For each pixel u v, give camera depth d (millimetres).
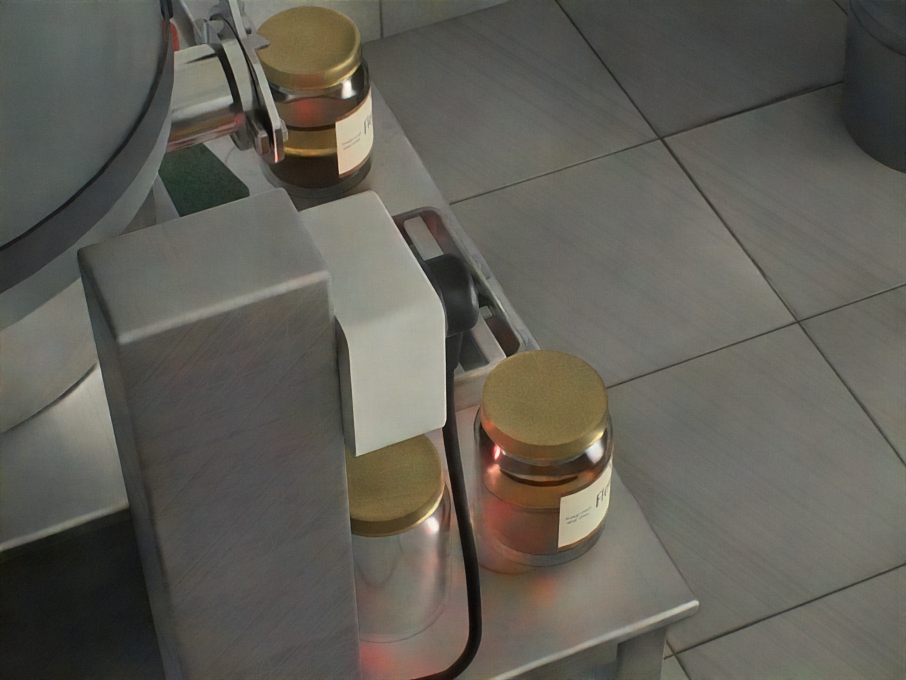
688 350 2228
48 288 865
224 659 846
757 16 2615
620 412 2169
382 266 741
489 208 2380
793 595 2009
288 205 729
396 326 725
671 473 2113
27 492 906
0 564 901
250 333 710
